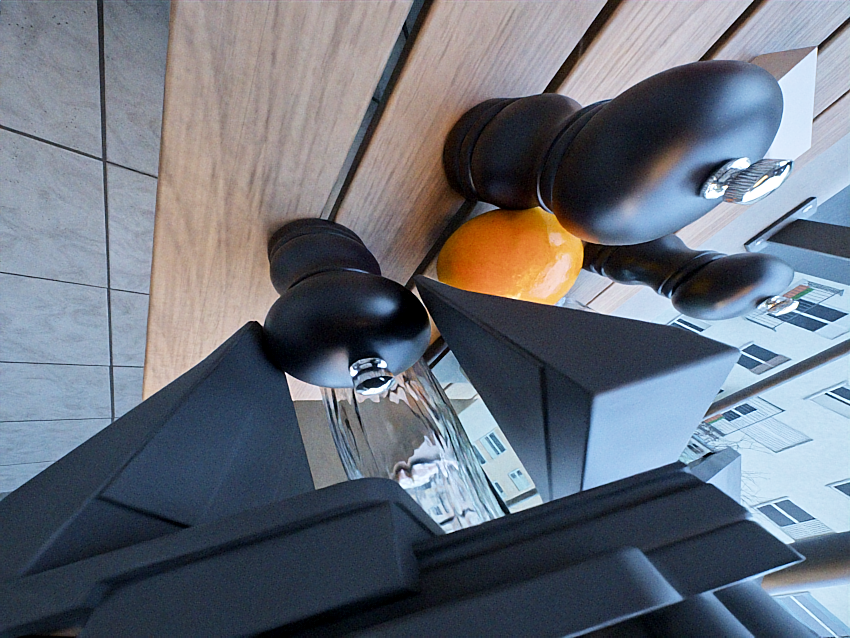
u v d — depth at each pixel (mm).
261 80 108
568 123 93
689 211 84
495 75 130
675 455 51
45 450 1153
